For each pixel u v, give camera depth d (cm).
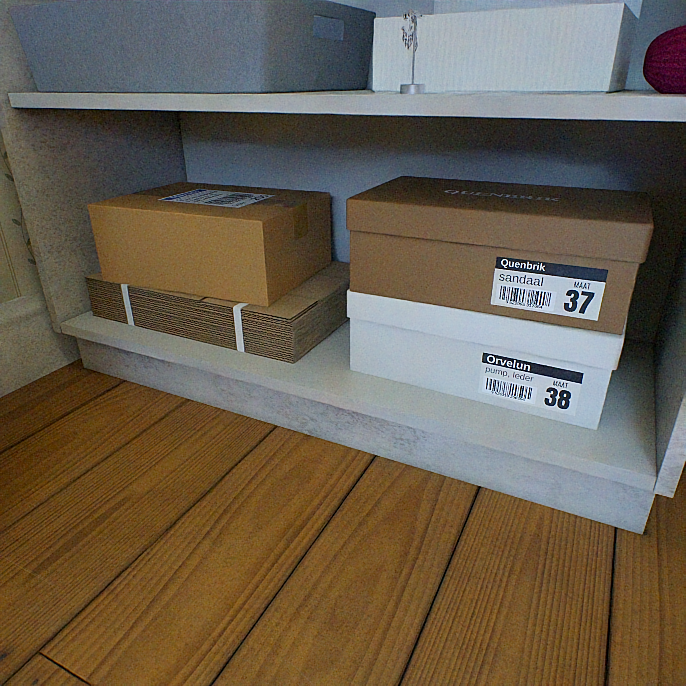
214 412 82.0
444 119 81.3
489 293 60.1
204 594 52.9
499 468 64.4
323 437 75.5
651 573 54.8
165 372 85.5
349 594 52.8
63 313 88.5
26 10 68.0
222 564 56.2
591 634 48.8
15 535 59.9
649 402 65.6
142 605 51.8
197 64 60.8
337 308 84.2
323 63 68.3
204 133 101.6
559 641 48.2
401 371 69.5
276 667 46.2
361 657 47.0
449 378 66.6
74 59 68.3
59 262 86.1
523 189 67.8
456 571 55.2
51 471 69.8
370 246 64.1
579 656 47.0
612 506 59.7
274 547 58.2
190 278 78.6
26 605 51.9
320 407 73.5
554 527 60.5
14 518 62.3
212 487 67.3
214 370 76.0
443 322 63.5
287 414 76.9
